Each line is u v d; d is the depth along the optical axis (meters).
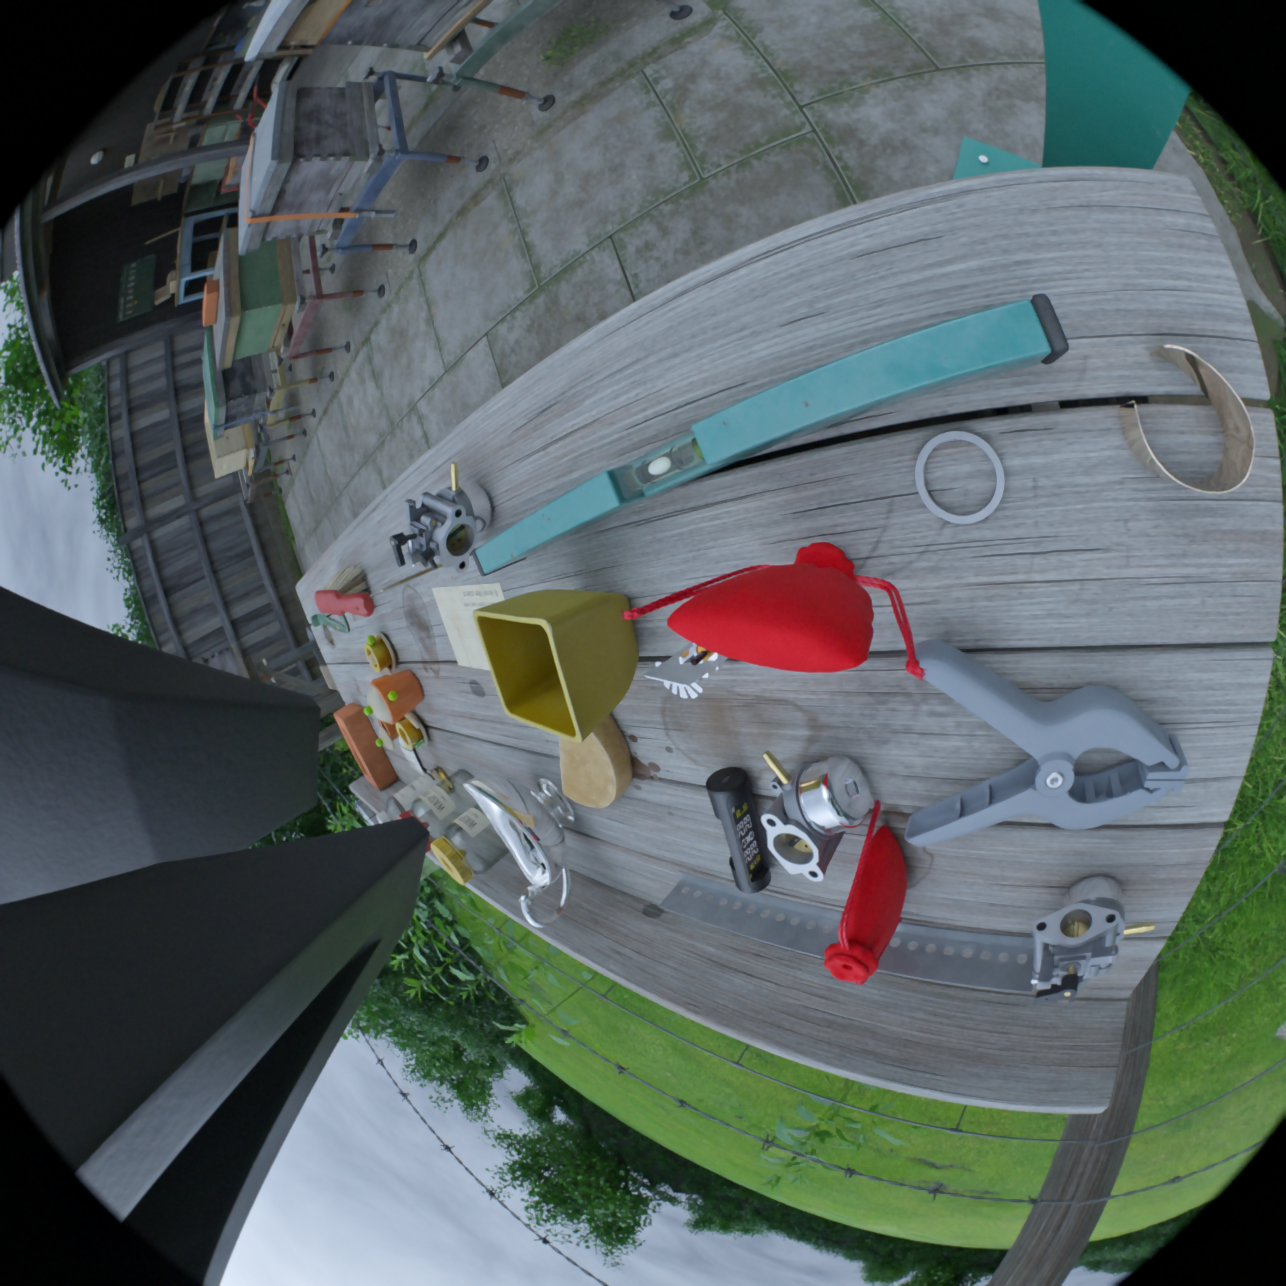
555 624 0.281
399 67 0.804
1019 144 0.343
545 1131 25.973
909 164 0.513
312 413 2.448
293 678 2.372
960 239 0.133
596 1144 24.107
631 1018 3.766
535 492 0.367
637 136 0.748
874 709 0.274
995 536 0.192
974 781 0.249
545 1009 7.217
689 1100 5.036
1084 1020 0.214
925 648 0.215
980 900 0.275
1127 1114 0.162
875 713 0.275
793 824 0.278
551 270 1.098
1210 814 0.142
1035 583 0.188
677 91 0.619
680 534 0.305
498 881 0.676
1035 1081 0.193
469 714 0.631
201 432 3.087
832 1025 0.337
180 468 2.957
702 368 0.243
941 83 0.331
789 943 0.370
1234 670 0.120
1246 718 0.117
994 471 0.179
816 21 0.330
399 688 0.674
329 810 1.602
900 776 0.281
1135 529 0.143
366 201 0.919
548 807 0.547
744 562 0.286
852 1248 11.649
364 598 0.545
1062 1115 1.155
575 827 0.587
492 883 0.675
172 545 3.010
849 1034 0.322
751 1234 16.104
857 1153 2.902
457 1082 35.438
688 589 0.244
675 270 0.923
